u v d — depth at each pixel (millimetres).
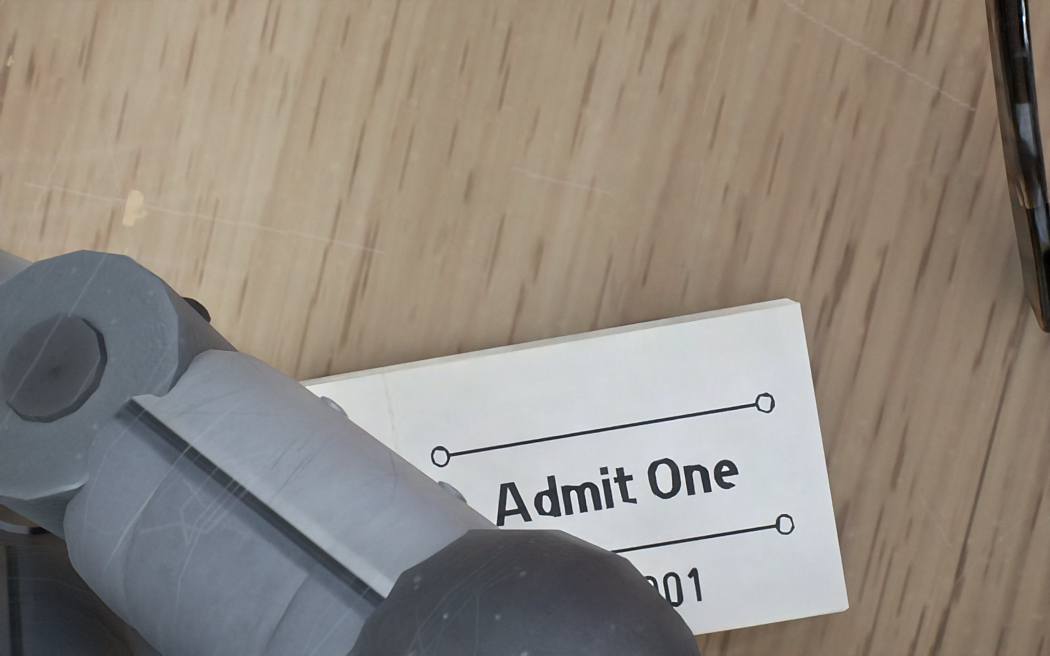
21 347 96
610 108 181
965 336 182
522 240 182
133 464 90
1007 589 184
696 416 174
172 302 96
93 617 105
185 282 183
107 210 183
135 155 182
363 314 183
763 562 175
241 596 85
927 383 183
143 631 92
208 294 183
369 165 182
